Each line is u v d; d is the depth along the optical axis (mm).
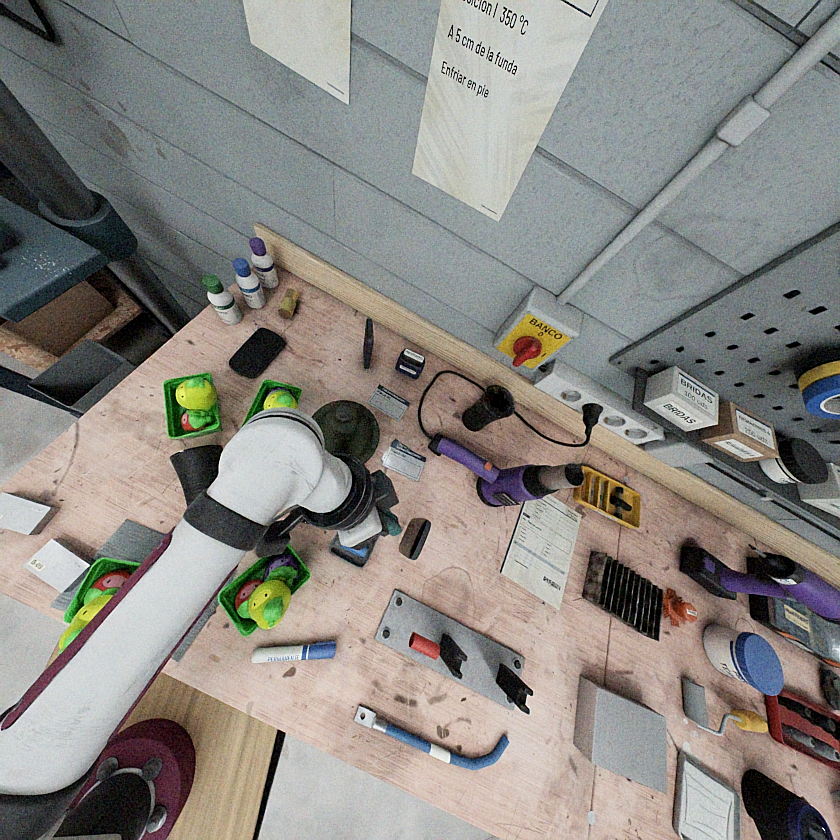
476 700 459
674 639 578
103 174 706
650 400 420
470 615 501
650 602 551
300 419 189
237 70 384
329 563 477
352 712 417
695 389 407
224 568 147
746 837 484
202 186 590
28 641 950
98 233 597
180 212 696
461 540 544
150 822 386
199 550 139
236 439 157
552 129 299
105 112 543
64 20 431
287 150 445
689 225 313
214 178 558
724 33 217
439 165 369
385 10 282
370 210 467
